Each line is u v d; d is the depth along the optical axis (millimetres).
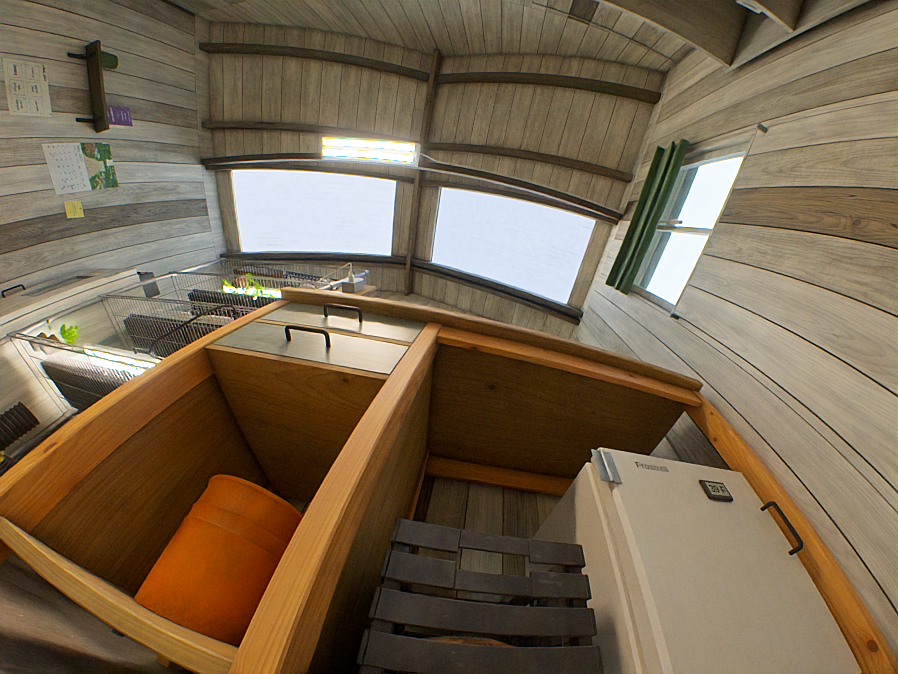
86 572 160
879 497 285
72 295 544
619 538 367
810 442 448
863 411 338
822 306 431
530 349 696
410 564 291
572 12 764
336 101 1399
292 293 625
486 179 1504
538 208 1919
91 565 199
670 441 925
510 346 681
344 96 1394
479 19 934
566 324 2320
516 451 996
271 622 154
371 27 1012
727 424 649
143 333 832
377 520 435
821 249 418
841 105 263
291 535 368
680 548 342
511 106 1501
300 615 168
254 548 305
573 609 292
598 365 729
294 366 430
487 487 1027
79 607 283
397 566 285
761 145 536
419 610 254
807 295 469
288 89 1195
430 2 805
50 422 529
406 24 1001
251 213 1718
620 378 697
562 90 1318
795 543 386
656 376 766
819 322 441
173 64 614
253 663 129
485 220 2140
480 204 2076
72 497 182
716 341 786
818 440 430
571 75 1234
